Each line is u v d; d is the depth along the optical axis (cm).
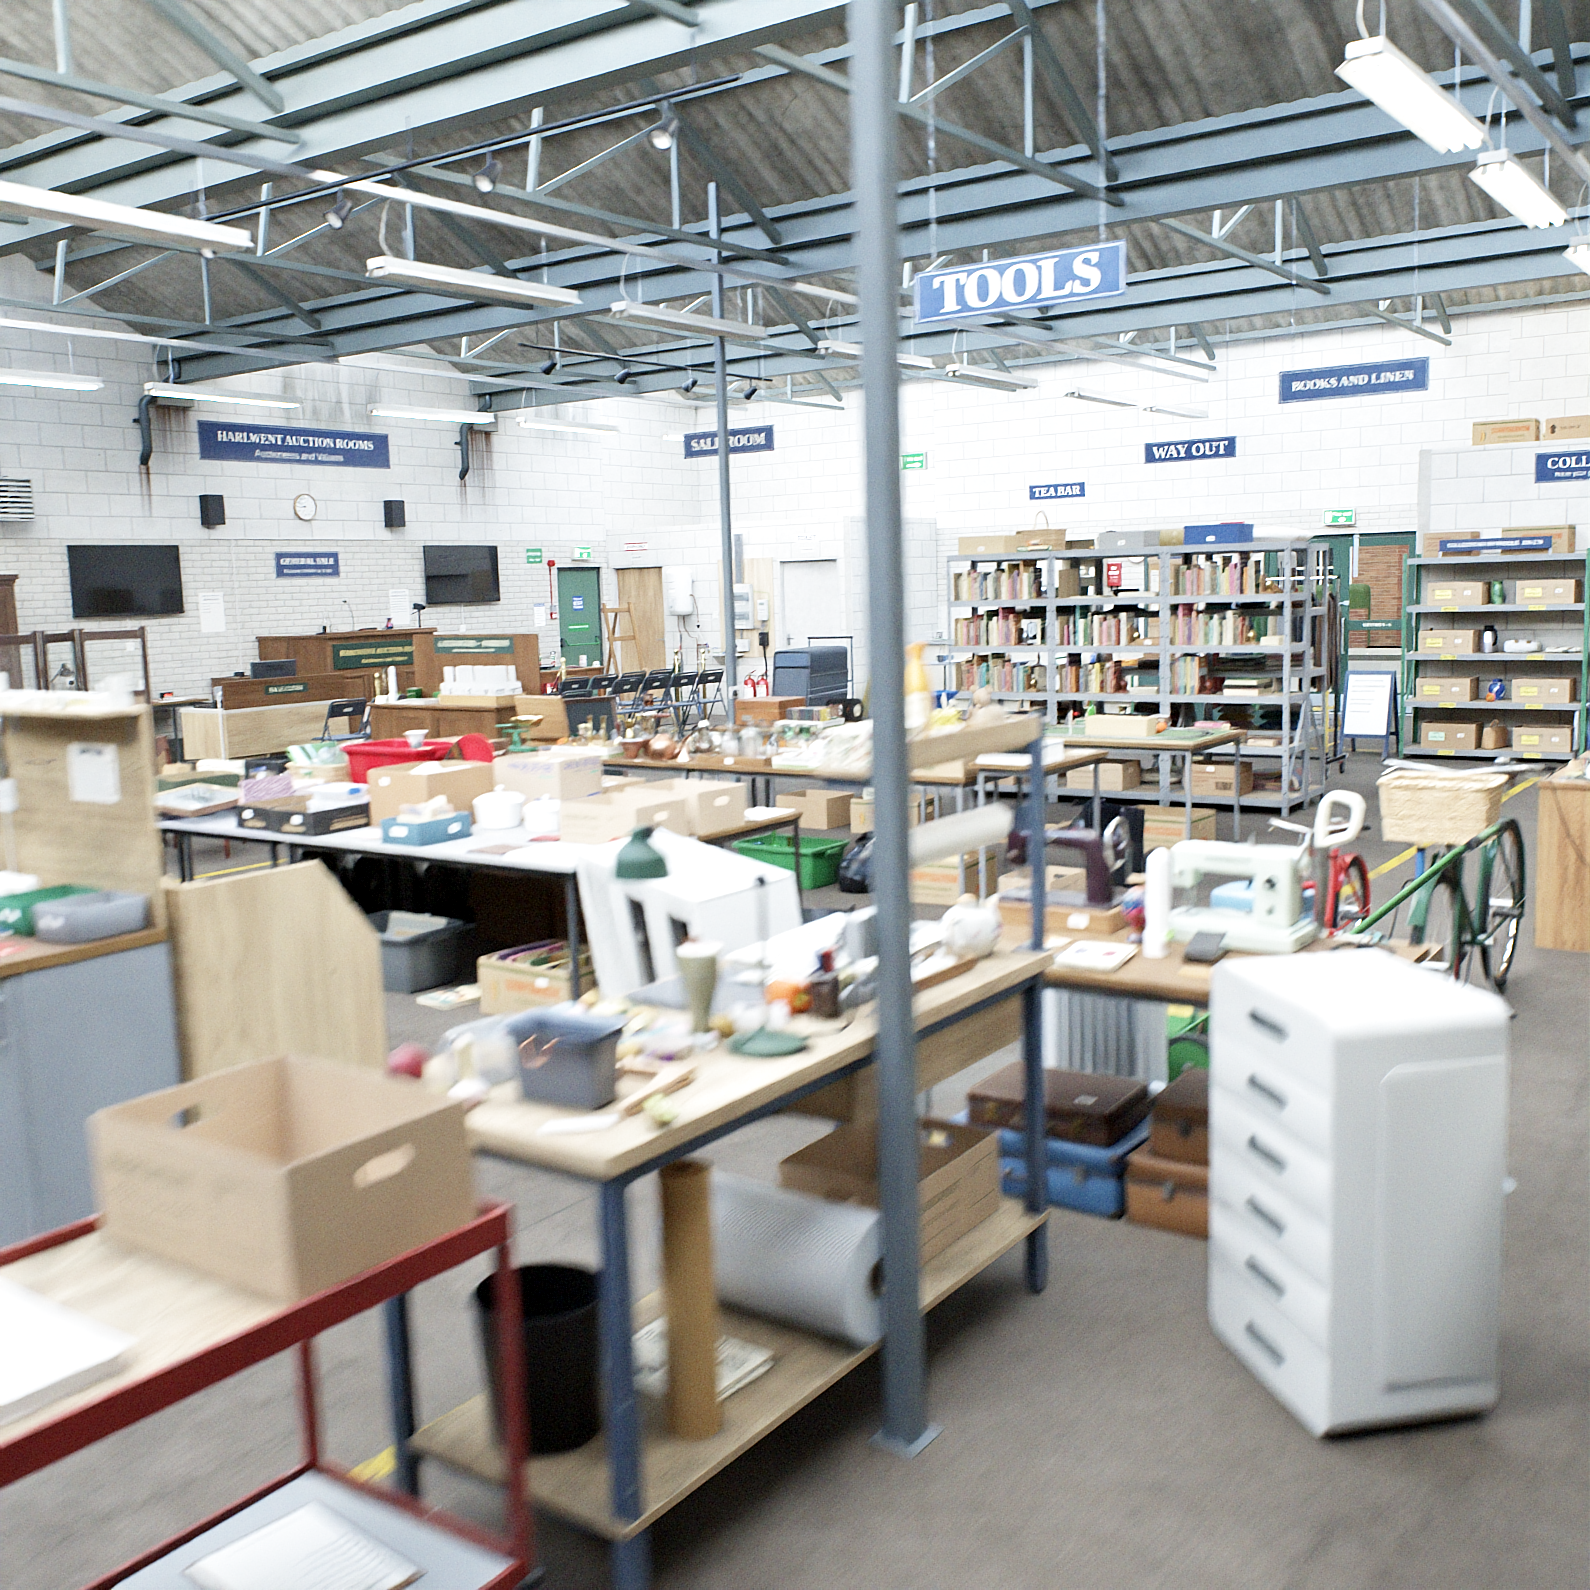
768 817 703.0
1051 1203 437.5
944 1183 362.1
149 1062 407.9
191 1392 197.7
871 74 283.4
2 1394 188.5
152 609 1636.3
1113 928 448.1
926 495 2140.1
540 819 680.9
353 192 1271.4
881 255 286.9
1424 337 1748.9
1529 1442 312.9
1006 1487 303.1
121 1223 236.7
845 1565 280.7
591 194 1198.7
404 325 1429.2
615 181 1176.2
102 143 905.6
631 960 566.2
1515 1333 357.1
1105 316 1500.9
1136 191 1019.5
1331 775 1316.0
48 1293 221.9
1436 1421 321.6
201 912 415.4
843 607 1988.6
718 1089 280.2
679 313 1070.9
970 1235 371.4
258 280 1417.5
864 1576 277.4
